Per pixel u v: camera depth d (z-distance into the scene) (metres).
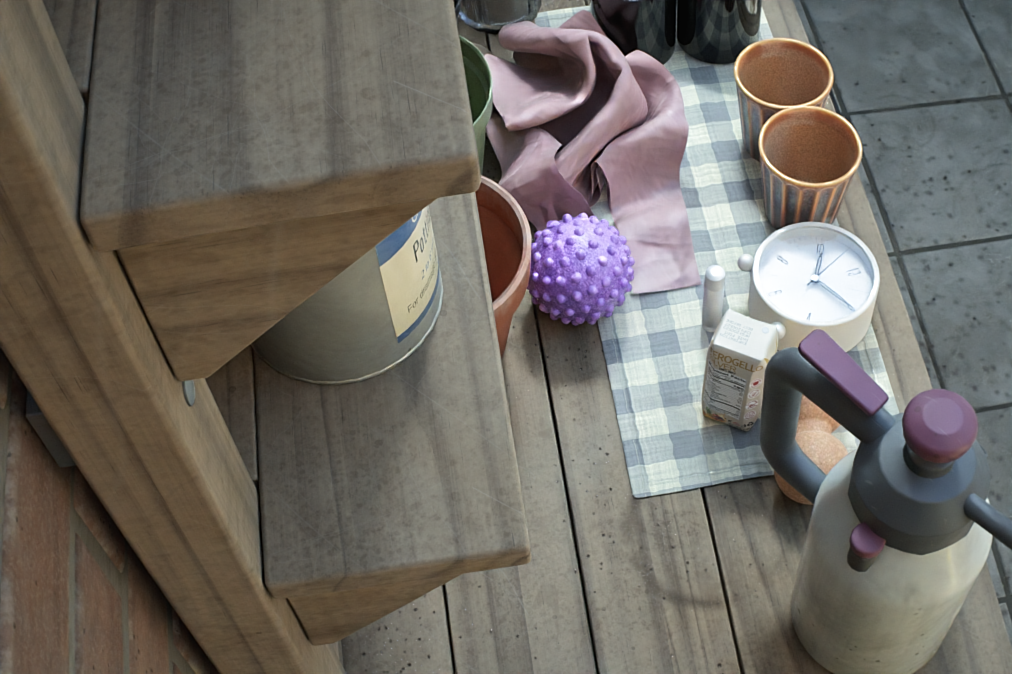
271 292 0.475
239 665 0.691
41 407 0.481
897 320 1.145
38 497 0.515
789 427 0.925
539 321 1.168
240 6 0.449
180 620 0.708
